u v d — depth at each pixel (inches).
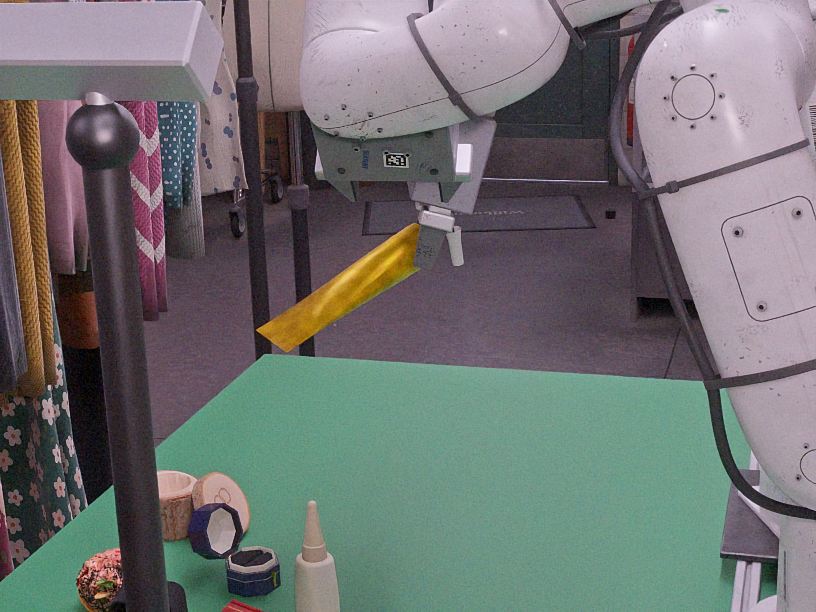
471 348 159.04
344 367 67.38
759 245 27.36
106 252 21.14
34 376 55.37
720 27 27.40
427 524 50.61
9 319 53.49
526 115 242.32
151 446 22.31
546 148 242.43
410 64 31.96
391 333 165.26
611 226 212.54
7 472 61.72
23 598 46.21
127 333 21.56
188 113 67.72
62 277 60.49
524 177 244.98
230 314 174.65
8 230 52.99
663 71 27.58
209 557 46.78
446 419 60.44
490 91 32.15
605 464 55.29
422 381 65.15
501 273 189.02
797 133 27.22
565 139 241.07
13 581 47.38
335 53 33.00
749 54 27.13
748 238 27.40
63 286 60.61
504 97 32.42
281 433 59.48
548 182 244.25
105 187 20.85
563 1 31.89
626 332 162.89
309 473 55.33
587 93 237.81
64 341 64.14
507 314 171.08
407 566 47.54
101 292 21.38
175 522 49.71
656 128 27.88
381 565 47.67
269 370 67.29
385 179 40.09
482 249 201.65
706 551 47.92
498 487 53.50
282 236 212.88
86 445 68.32
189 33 19.71
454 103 32.05
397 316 171.68
